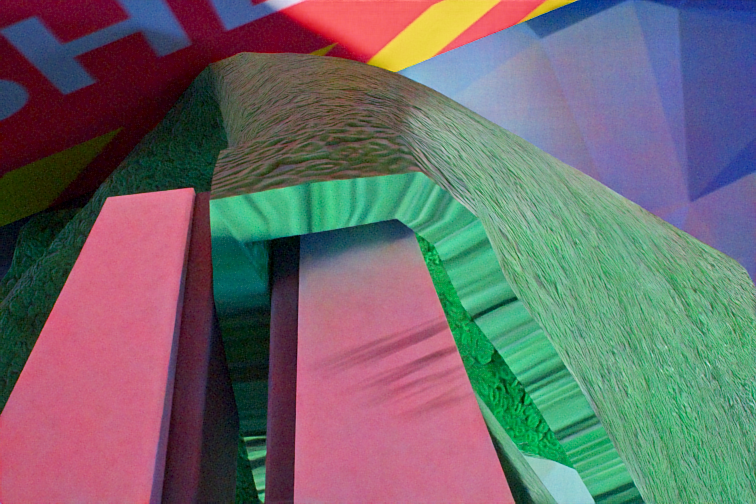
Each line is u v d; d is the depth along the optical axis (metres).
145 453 0.063
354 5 0.207
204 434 0.066
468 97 0.246
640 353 0.124
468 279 0.077
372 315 0.069
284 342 0.070
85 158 0.227
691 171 0.238
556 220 0.118
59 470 0.063
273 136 0.080
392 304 0.070
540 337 0.081
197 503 0.063
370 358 0.066
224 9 0.190
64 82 0.194
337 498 0.059
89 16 0.176
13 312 0.206
